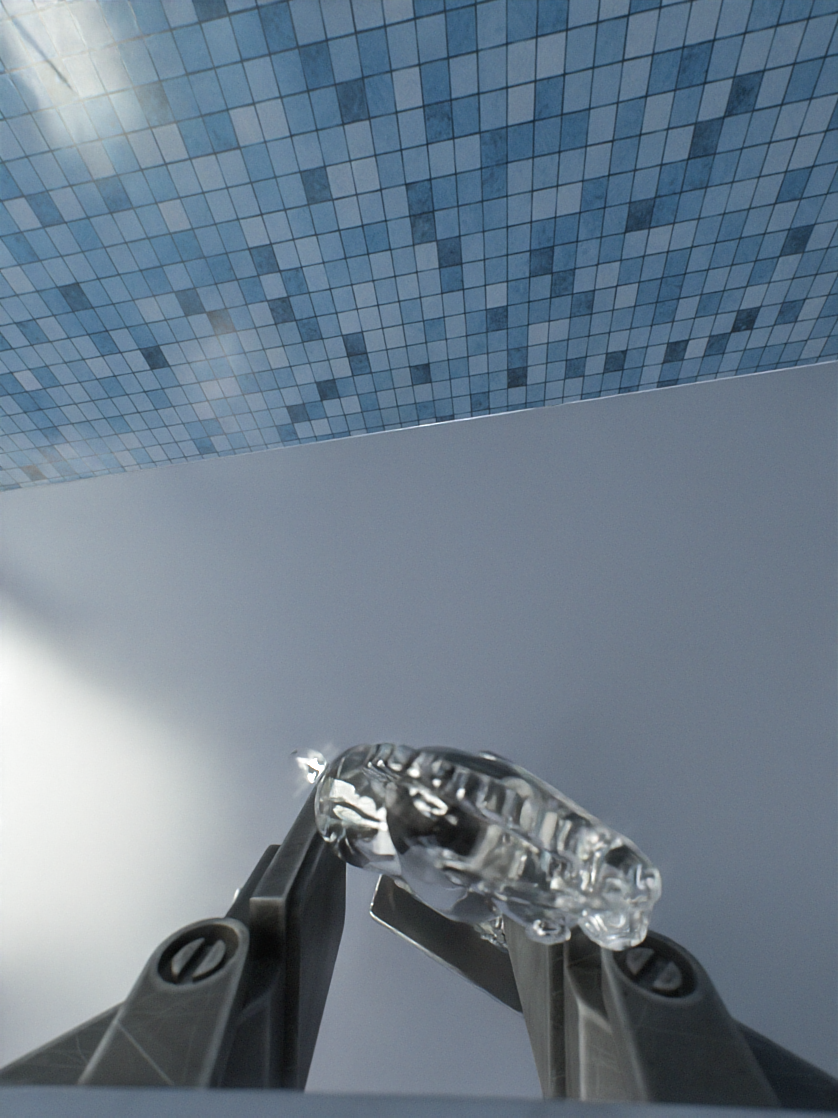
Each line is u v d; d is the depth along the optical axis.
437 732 0.166
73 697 0.205
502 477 0.271
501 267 0.260
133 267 0.255
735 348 0.297
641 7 0.192
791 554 0.198
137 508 0.312
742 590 0.189
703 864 0.127
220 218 0.240
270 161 0.224
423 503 0.265
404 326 0.281
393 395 0.314
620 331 0.287
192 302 0.269
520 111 0.213
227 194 0.233
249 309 0.272
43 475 0.355
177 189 0.231
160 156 0.222
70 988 0.130
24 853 0.159
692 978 0.054
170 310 0.272
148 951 0.133
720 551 0.205
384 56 0.200
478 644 0.190
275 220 0.241
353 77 0.204
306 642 0.206
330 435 0.336
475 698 0.173
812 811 0.132
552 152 0.224
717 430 0.270
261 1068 0.054
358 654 0.196
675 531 0.218
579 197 0.237
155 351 0.289
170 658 0.212
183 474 0.336
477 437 0.308
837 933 0.113
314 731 0.174
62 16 0.189
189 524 0.288
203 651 0.212
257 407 0.318
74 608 0.248
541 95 0.210
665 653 0.174
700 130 0.220
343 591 0.225
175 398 0.312
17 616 0.251
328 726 0.175
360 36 0.195
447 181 0.231
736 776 0.141
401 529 0.251
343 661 0.195
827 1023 0.103
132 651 0.219
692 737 0.151
